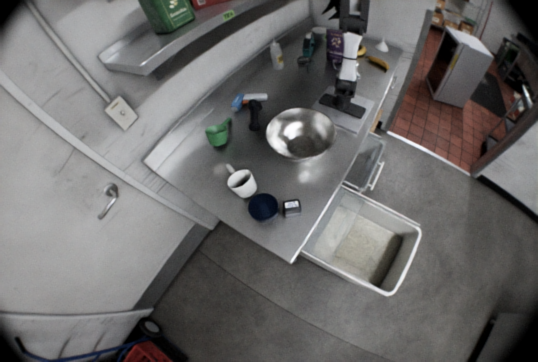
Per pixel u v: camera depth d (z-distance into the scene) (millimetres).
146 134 744
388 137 1747
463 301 980
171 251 1289
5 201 330
